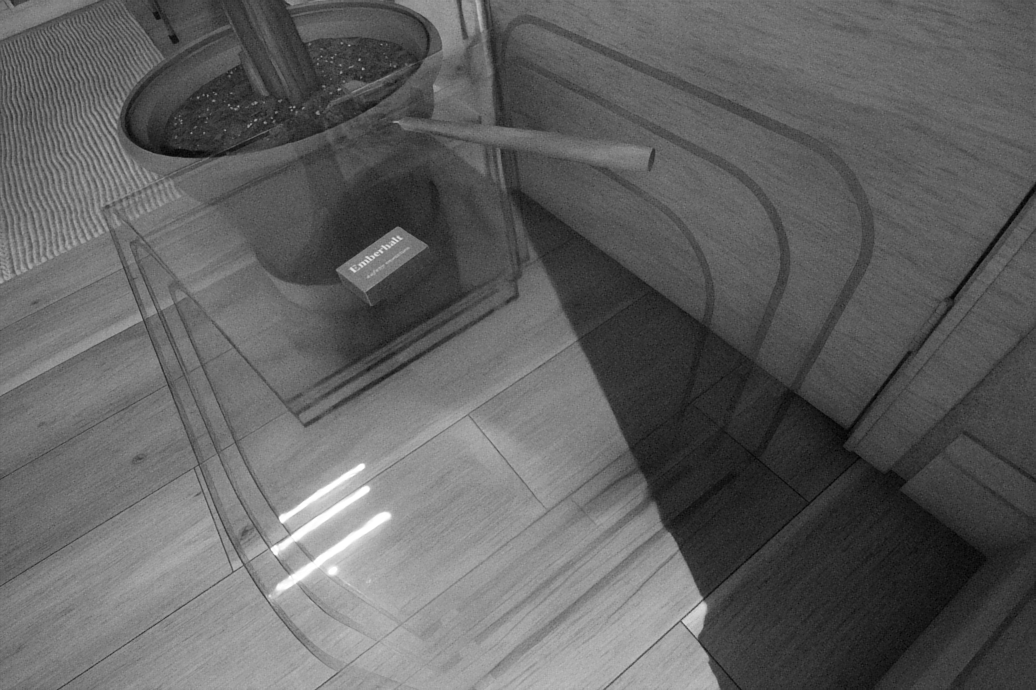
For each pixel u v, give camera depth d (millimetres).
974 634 481
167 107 878
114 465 861
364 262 385
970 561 626
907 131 469
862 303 603
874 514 672
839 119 512
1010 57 383
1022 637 428
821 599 624
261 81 857
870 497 684
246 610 700
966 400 561
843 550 652
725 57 575
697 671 598
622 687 598
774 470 721
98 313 1086
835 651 592
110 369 989
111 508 815
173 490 820
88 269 1177
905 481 690
